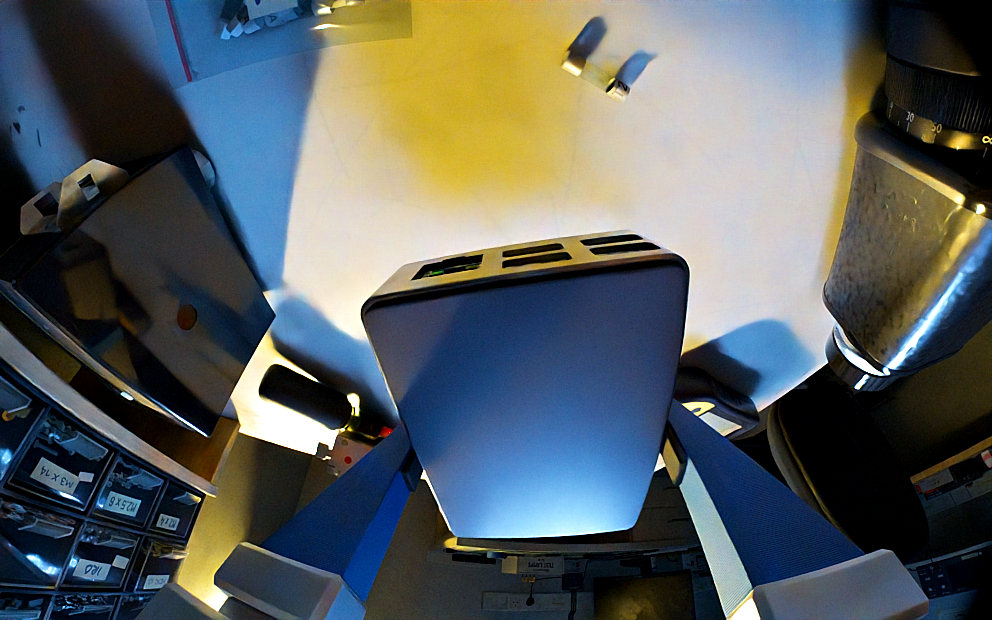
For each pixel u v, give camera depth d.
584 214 0.098
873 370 0.068
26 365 0.079
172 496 0.211
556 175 0.090
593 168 0.085
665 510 0.979
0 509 0.061
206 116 0.080
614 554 0.998
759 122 0.060
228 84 0.073
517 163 0.089
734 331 0.124
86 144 0.082
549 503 0.082
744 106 0.058
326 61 0.069
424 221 0.109
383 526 0.063
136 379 0.074
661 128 0.071
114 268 0.063
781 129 0.058
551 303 0.054
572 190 0.092
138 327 0.074
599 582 1.205
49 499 0.089
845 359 0.081
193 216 0.088
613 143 0.078
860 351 0.066
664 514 0.968
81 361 0.085
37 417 0.087
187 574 0.530
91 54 0.055
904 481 0.268
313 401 0.186
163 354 0.085
